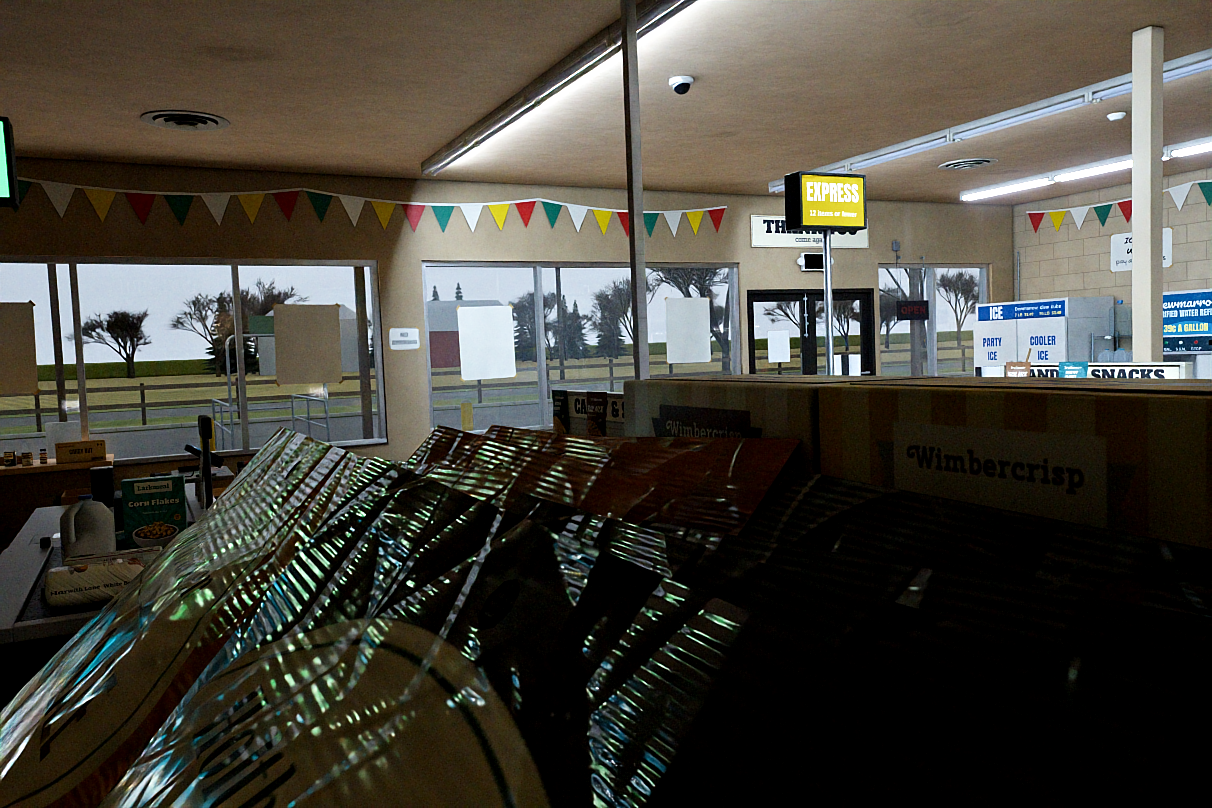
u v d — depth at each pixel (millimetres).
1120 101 6929
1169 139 8435
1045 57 5720
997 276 12162
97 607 2735
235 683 171
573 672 105
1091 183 10731
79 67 5203
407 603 151
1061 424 219
